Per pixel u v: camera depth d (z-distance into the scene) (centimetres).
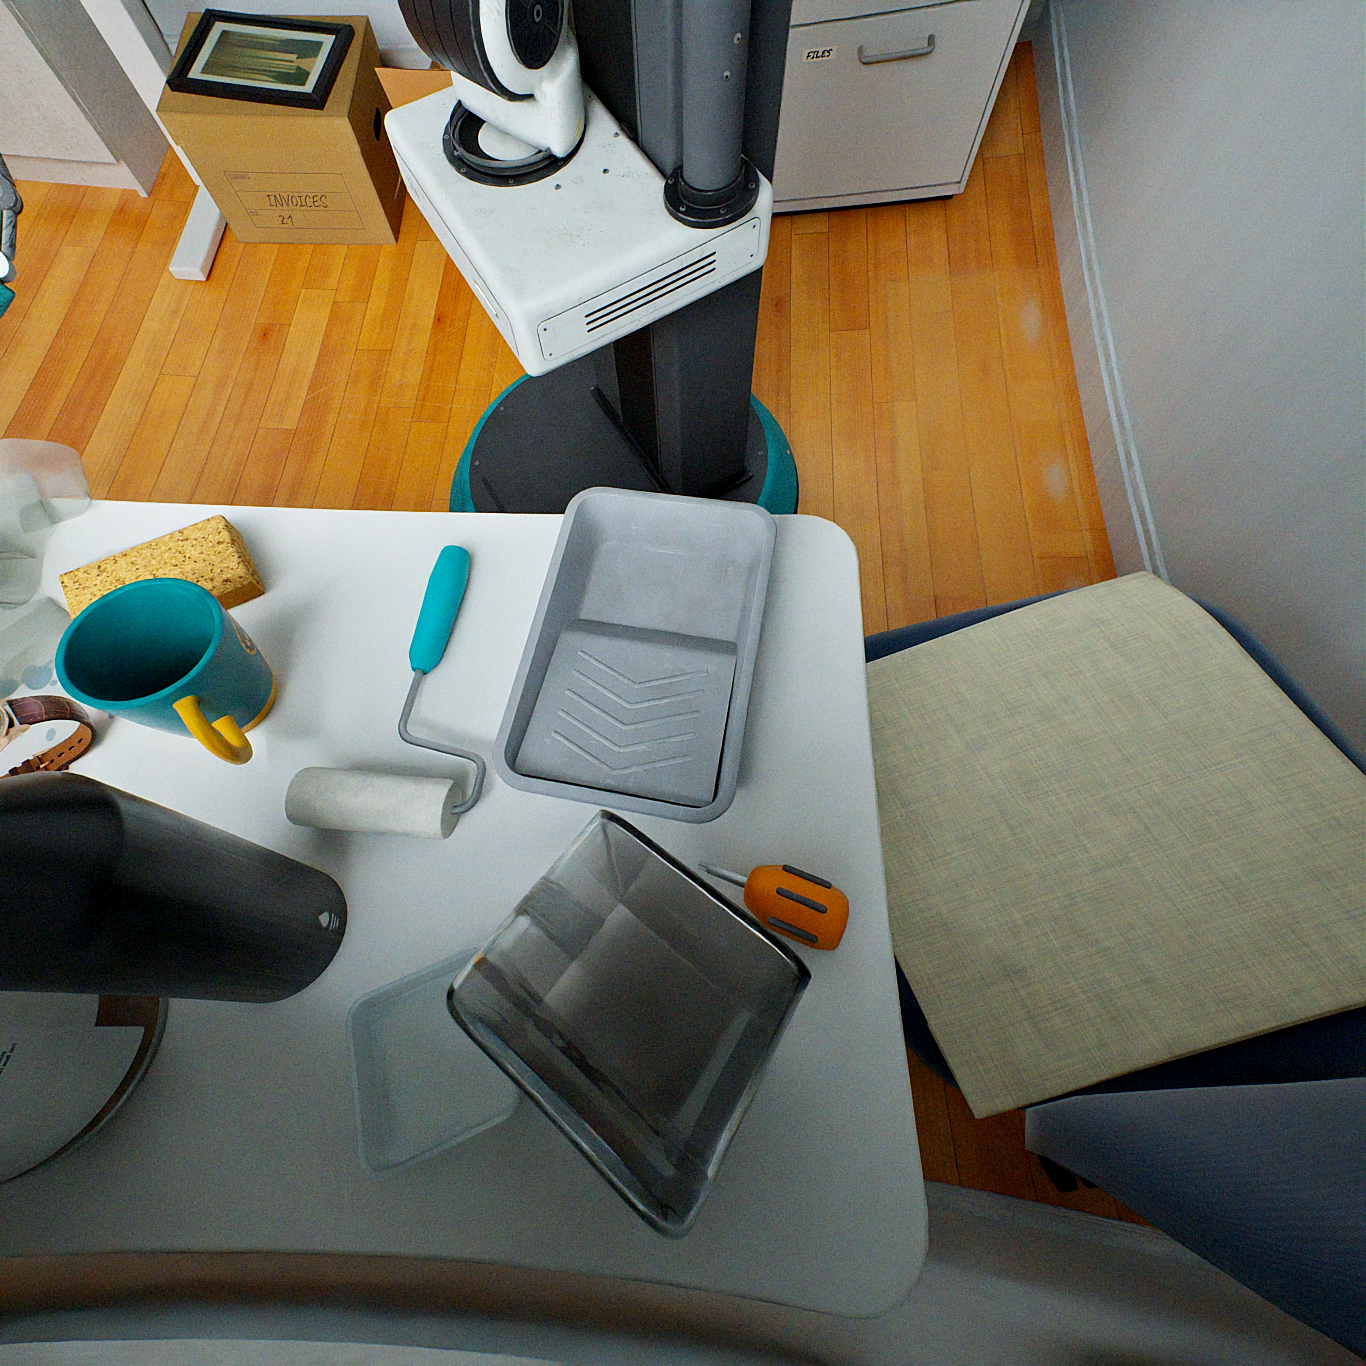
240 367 181.0
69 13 191.0
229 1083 44.7
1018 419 155.0
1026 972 67.9
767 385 165.8
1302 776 73.8
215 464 168.8
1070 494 146.3
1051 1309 58.5
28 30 181.0
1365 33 104.6
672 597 55.6
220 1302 42.8
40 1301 44.4
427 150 82.1
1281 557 105.5
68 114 192.2
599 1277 48.7
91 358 184.7
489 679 54.3
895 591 140.7
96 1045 41.8
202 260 191.9
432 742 50.4
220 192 189.1
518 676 48.6
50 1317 42.0
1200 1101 46.2
